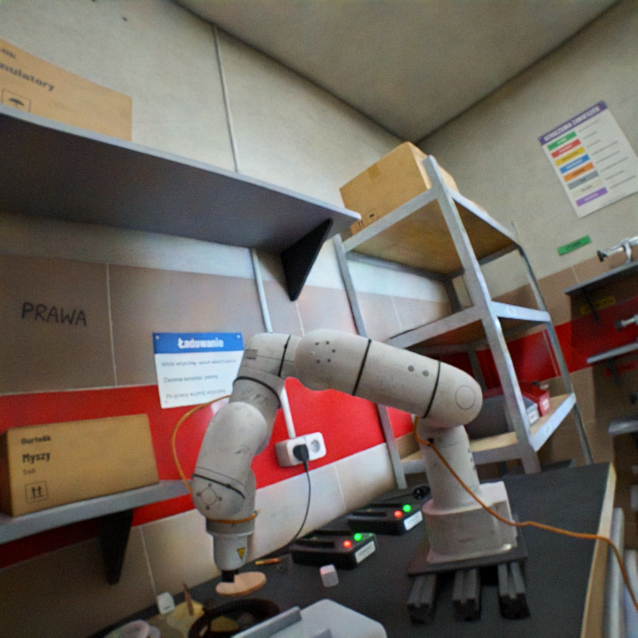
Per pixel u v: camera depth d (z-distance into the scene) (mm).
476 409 485
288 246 1221
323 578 590
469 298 2425
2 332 615
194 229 978
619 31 1749
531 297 2143
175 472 774
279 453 973
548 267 2072
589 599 368
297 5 1476
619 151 1762
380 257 1696
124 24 1094
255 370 567
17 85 538
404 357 491
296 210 1020
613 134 1778
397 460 1279
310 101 1838
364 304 1510
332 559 660
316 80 1943
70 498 459
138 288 860
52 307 698
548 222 2064
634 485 1693
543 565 459
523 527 605
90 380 712
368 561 661
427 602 413
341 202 1672
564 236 2000
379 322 1542
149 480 557
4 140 527
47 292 700
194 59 1296
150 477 561
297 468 1011
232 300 1054
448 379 483
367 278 1601
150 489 499
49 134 545
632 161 1721
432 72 2029
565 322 1999
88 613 558
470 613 390
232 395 571
